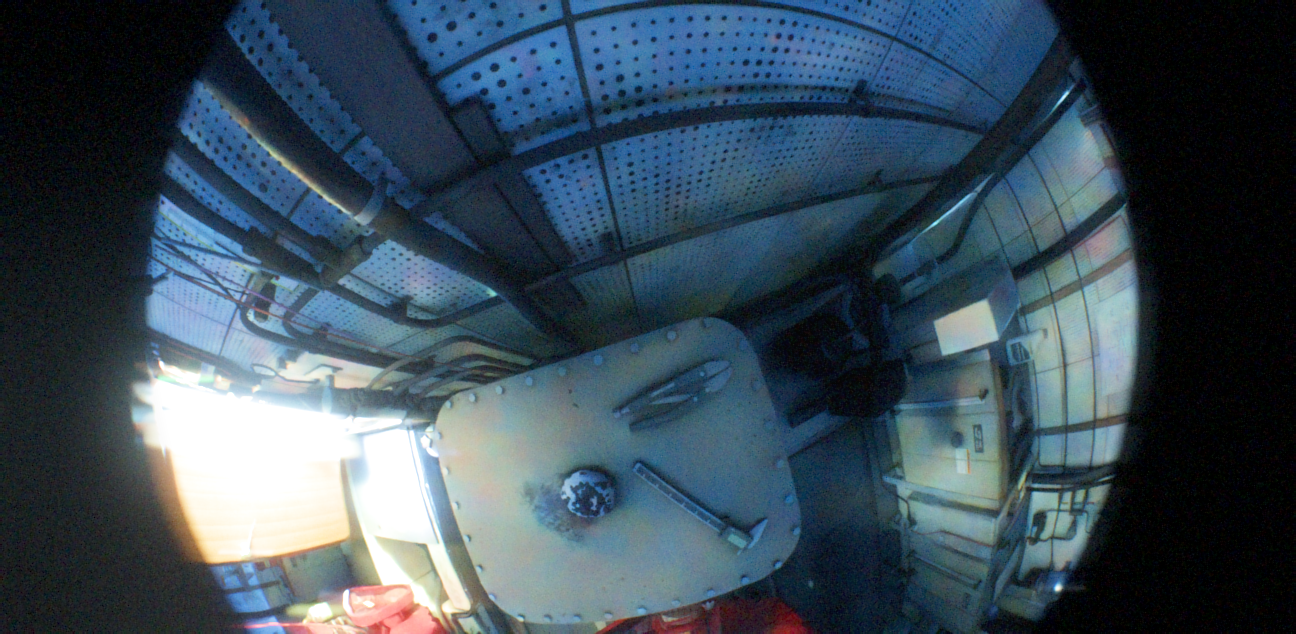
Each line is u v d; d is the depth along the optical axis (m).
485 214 0.219
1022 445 0.323
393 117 0.103
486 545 0.361
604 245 0.349
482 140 0.156
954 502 0.590
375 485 0.925
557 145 0.171
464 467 0.403
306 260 0.133
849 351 0.560
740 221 0.355
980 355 0.517
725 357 0.436
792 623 0.468
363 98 0.080
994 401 0.437
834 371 0.586
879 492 1.119
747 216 0.354
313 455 0.609
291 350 0.227
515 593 0.333
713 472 0.390
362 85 0.073
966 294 0.463
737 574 0.335
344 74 0.060
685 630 0.587
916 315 0.854
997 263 0.558
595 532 0.371
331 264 0.144
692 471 0.392
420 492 0.929
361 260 0.163
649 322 0.817
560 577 0.346
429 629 0.539
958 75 0.133
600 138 0.175
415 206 0.162
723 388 0.424
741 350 0.437
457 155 0.154
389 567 0.821
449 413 0.430
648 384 0.432
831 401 0.759
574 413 0.425
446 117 0.126
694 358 0.439
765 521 0.353
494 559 0.354
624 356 0.445
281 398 0.315
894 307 1.329
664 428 0.413
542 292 0.397
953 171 0.223
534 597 0.332
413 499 0.917
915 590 0.623
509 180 0.199
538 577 0.345
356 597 0.462
